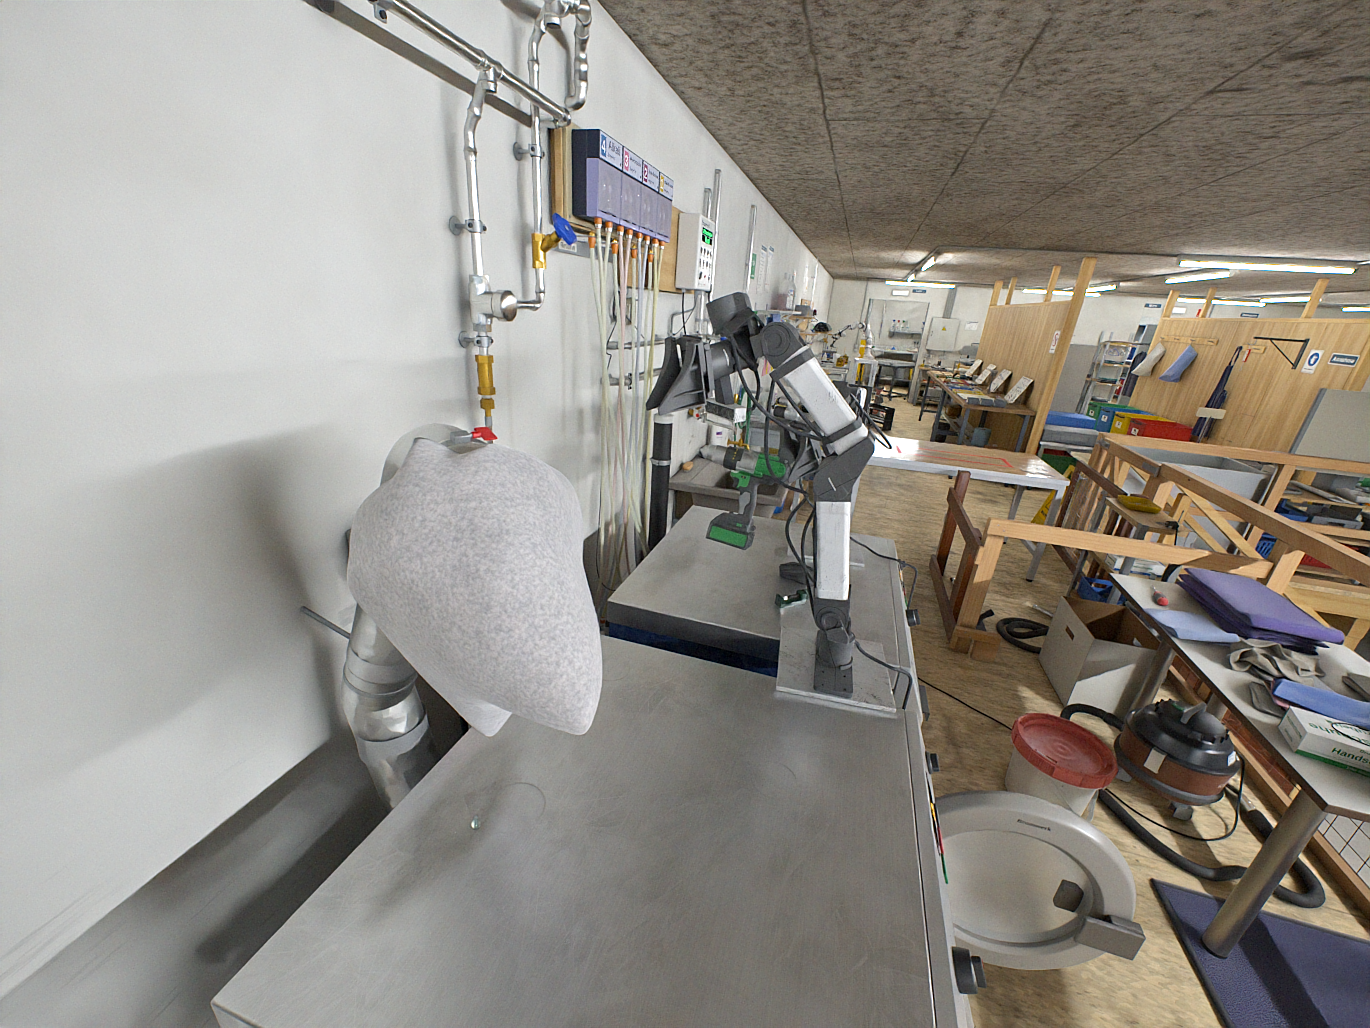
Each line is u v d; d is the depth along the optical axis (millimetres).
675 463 2624
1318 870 1888
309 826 920
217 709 739
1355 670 1795
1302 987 1534
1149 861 1875
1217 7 1165
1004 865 1387
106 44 528
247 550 741
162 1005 737
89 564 583
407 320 934
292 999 527
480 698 541
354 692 787
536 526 524
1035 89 1631
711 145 2322
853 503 4015
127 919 678
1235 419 6309
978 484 6129
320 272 772
